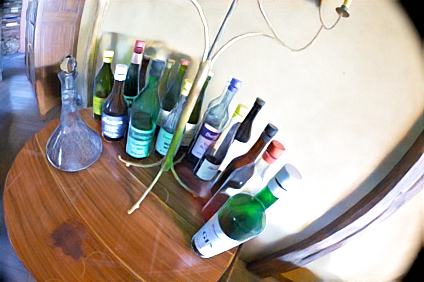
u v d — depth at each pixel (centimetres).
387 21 20.8
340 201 54.2
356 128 42.7
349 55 35.5
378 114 36.0
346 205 52.9
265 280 92.4
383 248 43.1
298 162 59.8
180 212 42.0
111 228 30.7
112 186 39.2
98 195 35.2
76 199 31.3
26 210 21.6
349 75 38.2
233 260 79.1
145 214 37.4
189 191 49.1
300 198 64.5
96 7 72.4
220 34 23.6
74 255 21.8
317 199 60.1
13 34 165.1
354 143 44.7
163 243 33.3
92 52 93.3
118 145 51.3
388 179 36.8
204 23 21.2
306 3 35.3
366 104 37.8
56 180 31.6
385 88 31.3
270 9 42.7
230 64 59.1
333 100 44.6
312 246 62.4
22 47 194.1
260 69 54.3
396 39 21.5
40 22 63.6
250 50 53.1
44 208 24.9
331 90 43.8
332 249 56.6
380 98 33.8
